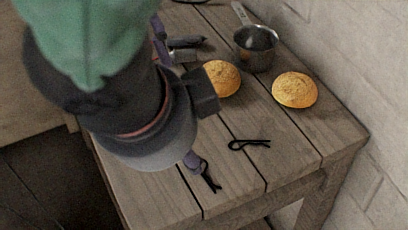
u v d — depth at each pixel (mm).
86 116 242
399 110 577
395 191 642
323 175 722
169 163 358
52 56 186
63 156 1625
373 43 582
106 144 327
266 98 708
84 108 230
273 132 658
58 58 188
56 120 1679
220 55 783
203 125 669
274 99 712
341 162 691
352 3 592
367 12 569
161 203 575
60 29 165
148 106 280
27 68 223
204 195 584
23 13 167
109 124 258
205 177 600
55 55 185
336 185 754
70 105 228
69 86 214
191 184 596
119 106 254
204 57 780
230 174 607
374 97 622
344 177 746
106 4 158
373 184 695
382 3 534
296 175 622
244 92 718
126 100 261
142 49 229
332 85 717
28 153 1634
